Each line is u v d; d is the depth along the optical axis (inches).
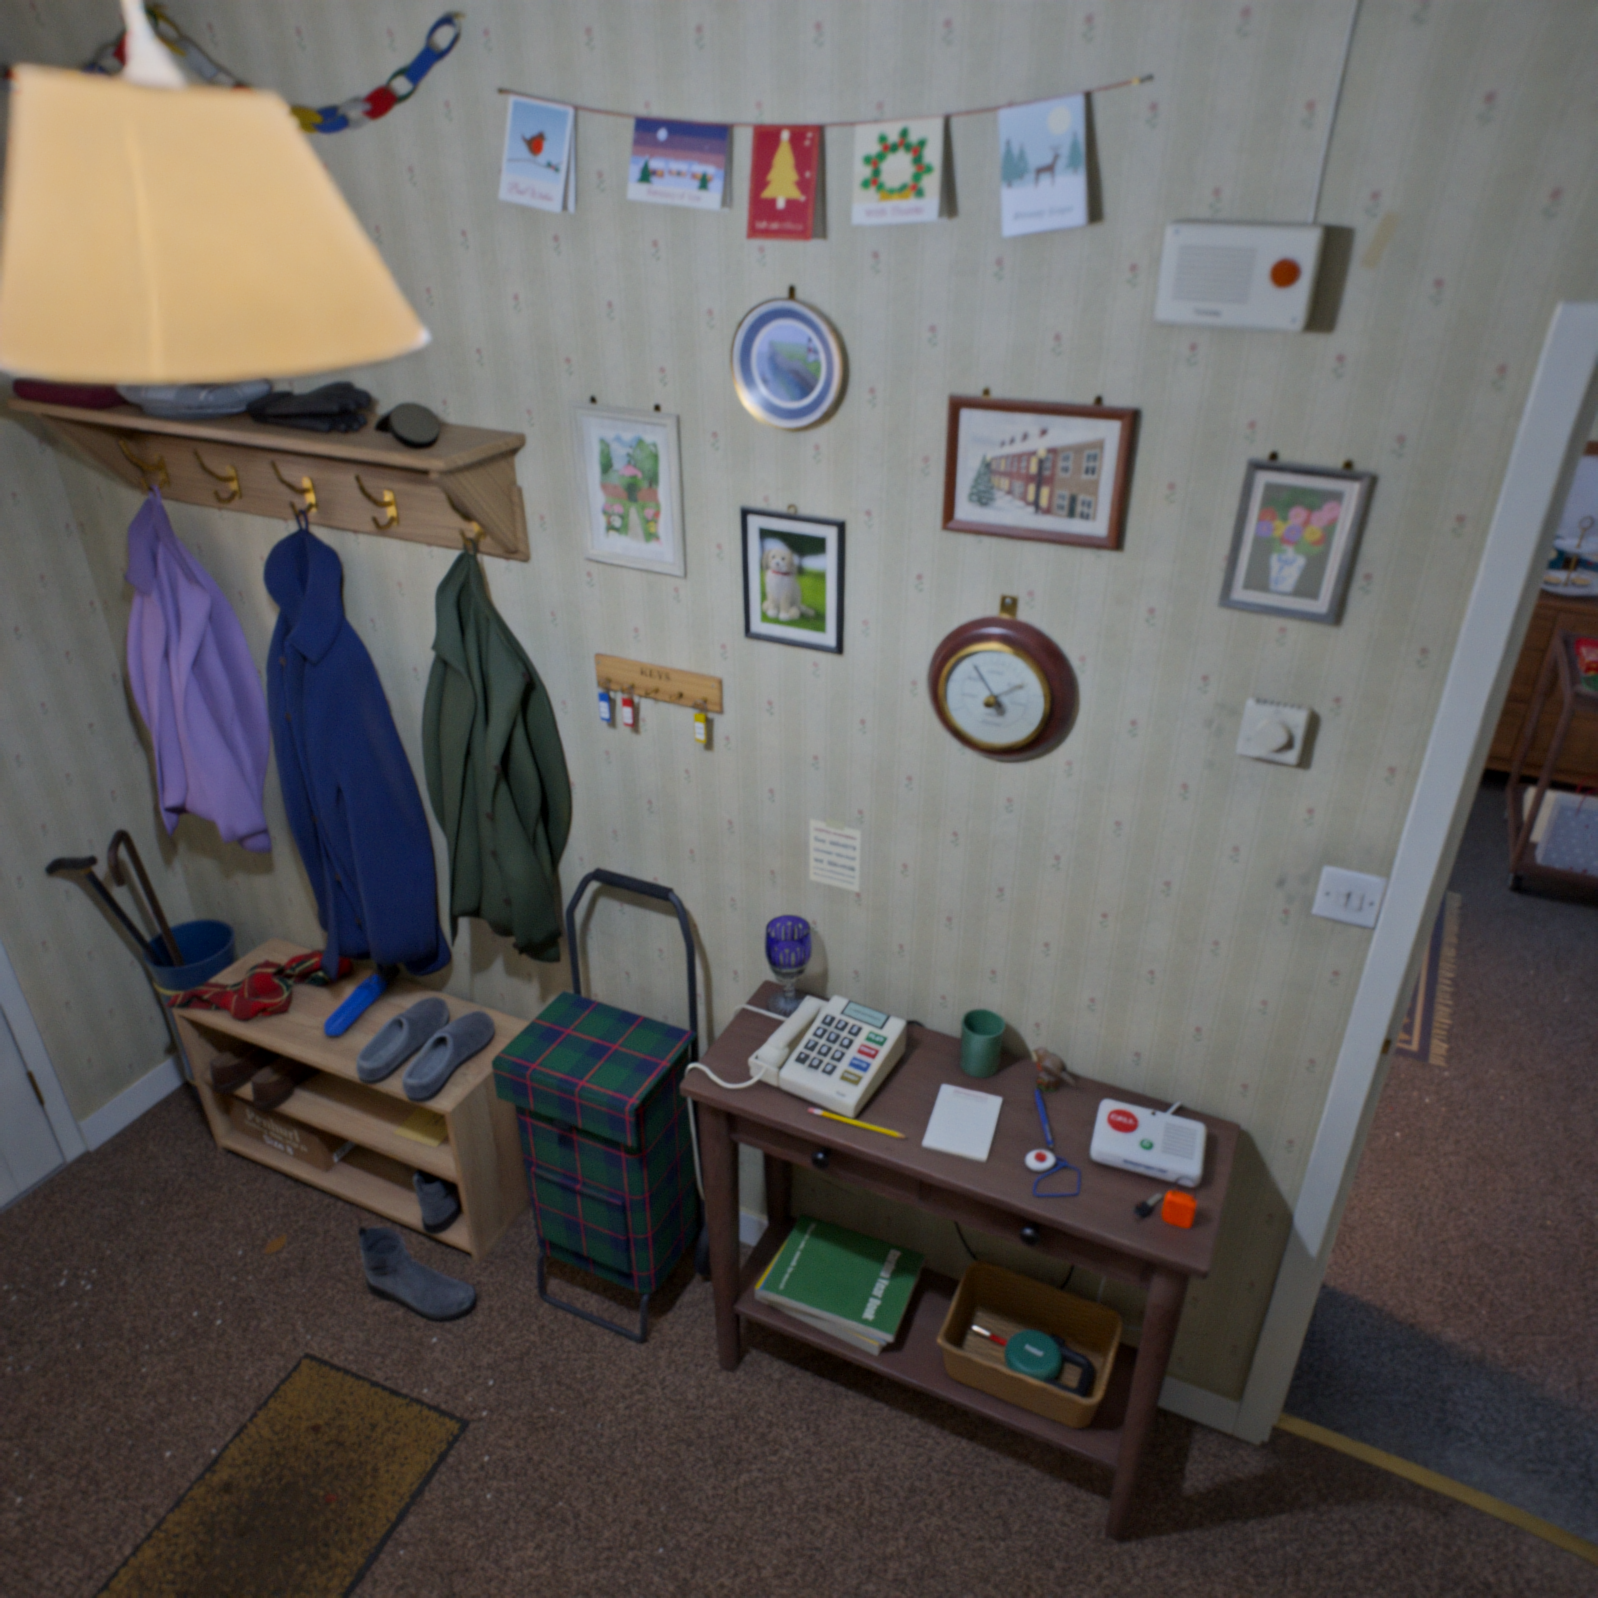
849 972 89.53
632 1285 98.04
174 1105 123.93
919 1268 94.18
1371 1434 93.74
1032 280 62.28
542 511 82.23
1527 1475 91.51
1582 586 167.10
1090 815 74.86
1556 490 56.71
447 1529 87.05
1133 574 66.91
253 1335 100.71
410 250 77.31
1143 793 72.66
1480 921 153.68
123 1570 85.31
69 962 112.32
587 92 67.74
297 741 93.71
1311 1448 92.69
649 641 83.39
